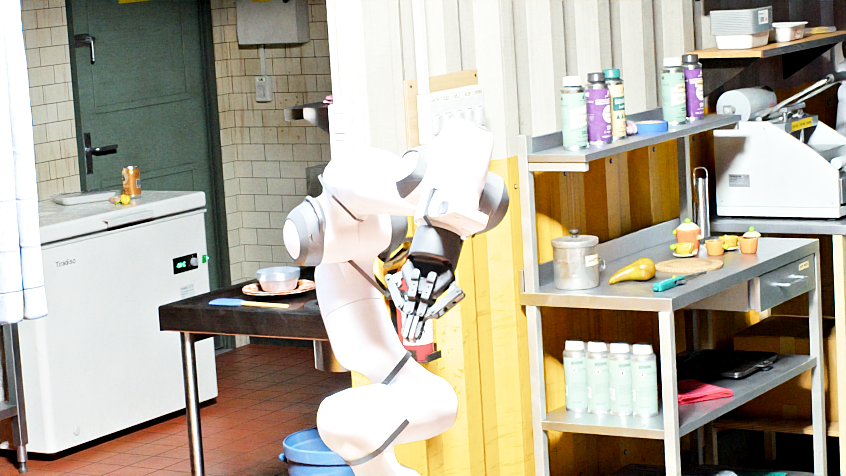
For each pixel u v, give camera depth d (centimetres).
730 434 708.9
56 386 788.6
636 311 657.4
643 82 651.2
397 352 376.9
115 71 924.2
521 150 582.1
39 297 443.6
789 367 638.5
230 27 980.3
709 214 686.3
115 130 925.0
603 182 631.5
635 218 654.2
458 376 567.2
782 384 681.6
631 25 647.3
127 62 930.6
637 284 588.9
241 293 606.5
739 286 615.6
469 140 333.8
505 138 583.1
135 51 934.8
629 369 590.4
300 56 962.3
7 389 794.1
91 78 911.4
